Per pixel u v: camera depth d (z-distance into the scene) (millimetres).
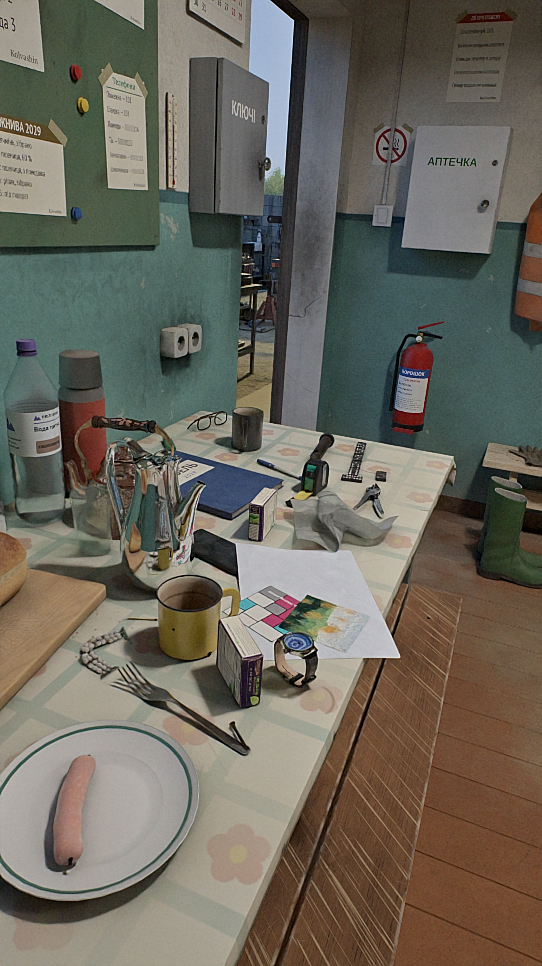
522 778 1613
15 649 790
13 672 751
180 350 1647
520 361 2772
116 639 846
